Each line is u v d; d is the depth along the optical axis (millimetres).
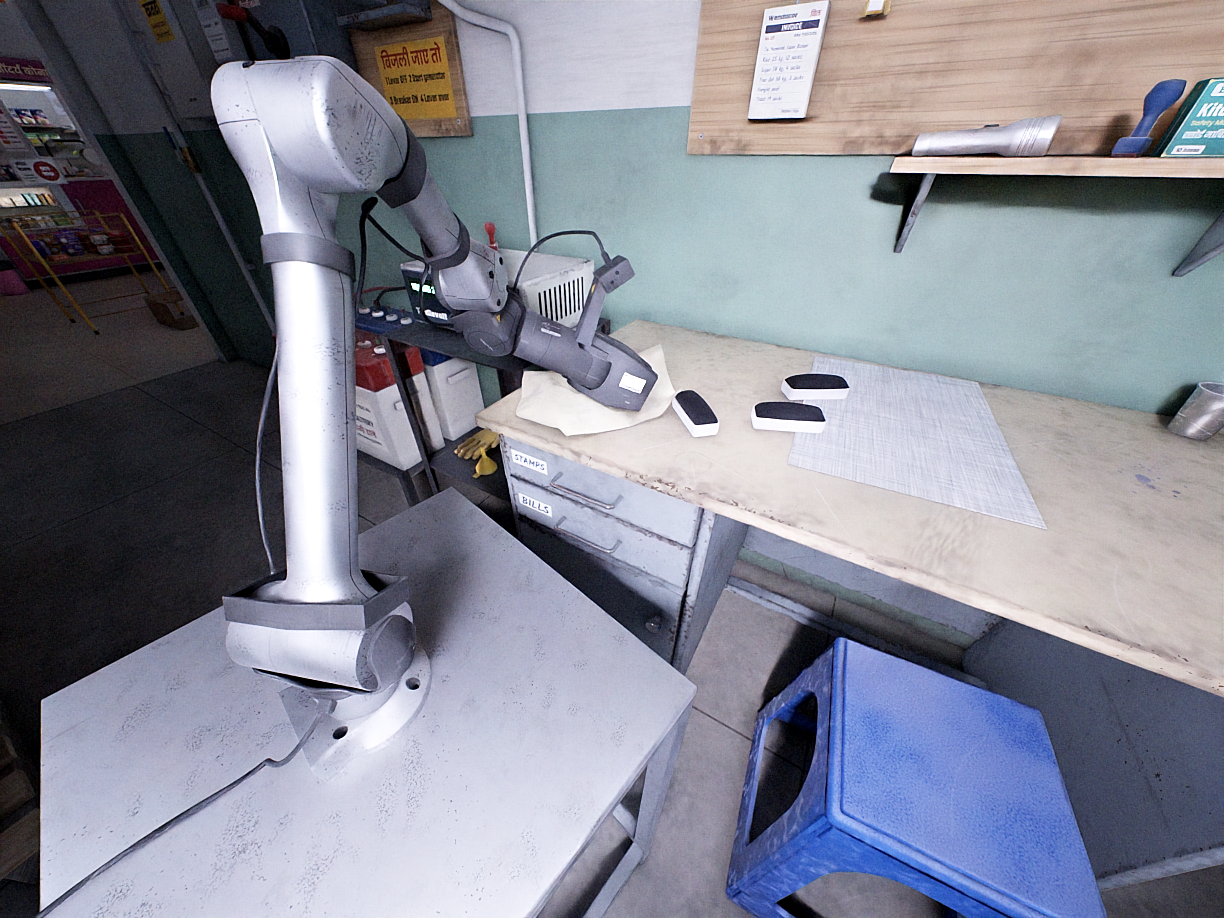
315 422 277
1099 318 717
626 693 387
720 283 1003
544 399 687
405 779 334
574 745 353
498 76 1013
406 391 1232
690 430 670
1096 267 688
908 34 653
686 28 792
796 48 699
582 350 575
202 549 1489
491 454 1422
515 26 937
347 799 324
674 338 1026
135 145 2073
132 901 280
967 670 1109
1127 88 580
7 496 1721
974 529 506
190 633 436
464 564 508
